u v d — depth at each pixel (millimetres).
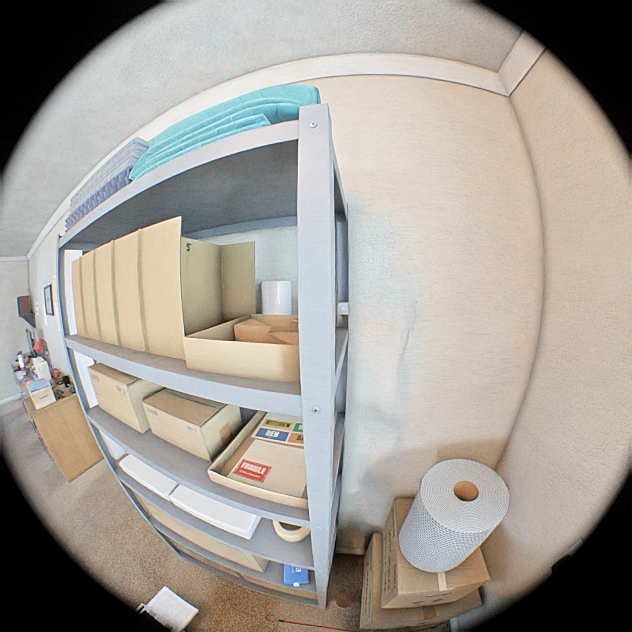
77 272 384
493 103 387
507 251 488
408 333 586
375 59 409
